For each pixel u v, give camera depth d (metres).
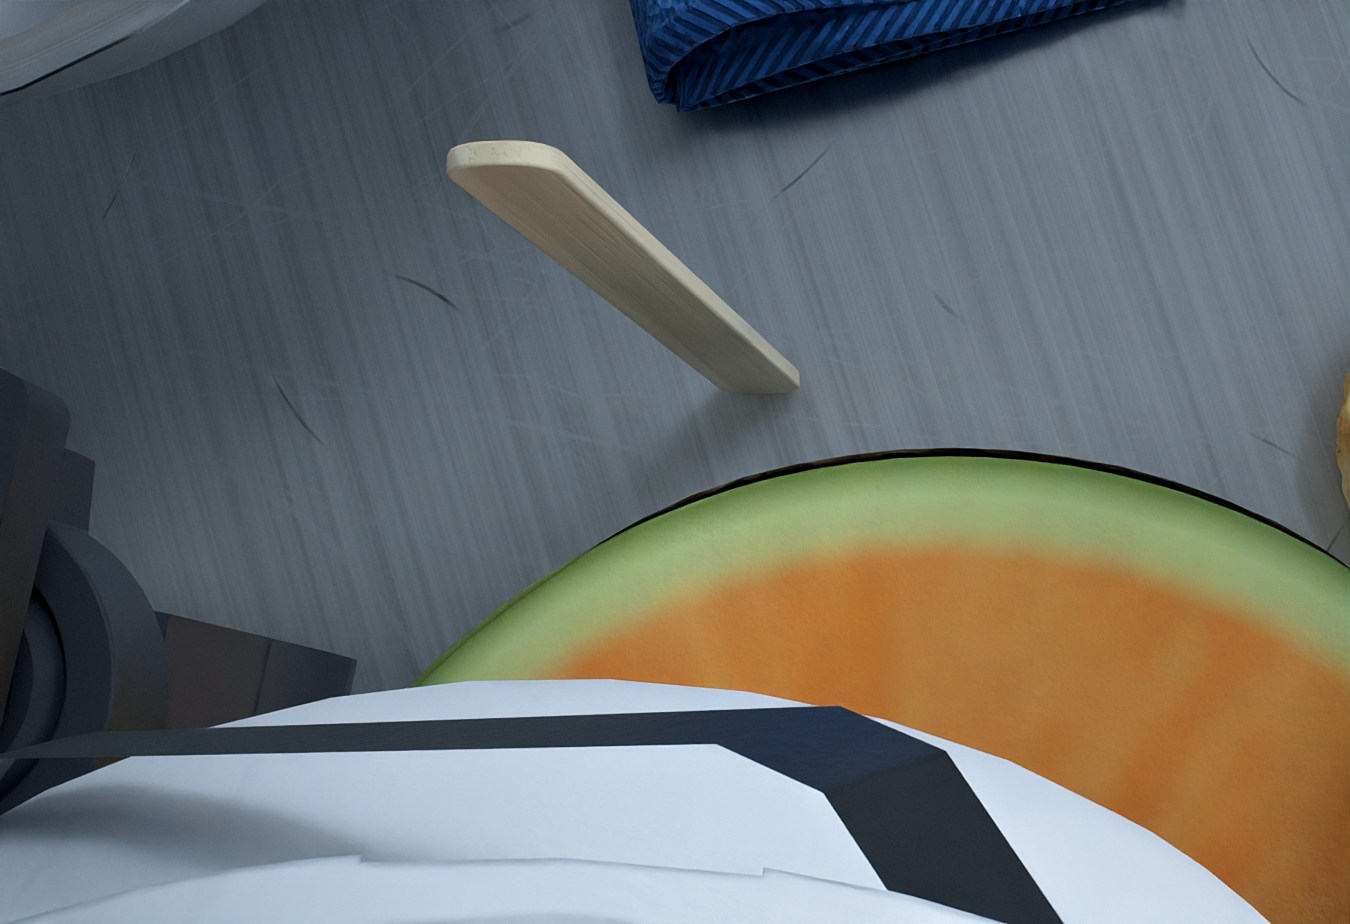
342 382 0.350
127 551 0.351
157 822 0.105
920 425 0.340
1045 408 0.338
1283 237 0.337
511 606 0.271
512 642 0.270
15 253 0.357
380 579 0.346
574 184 0.238
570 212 0.247
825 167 0.345
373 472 0.348
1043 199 0.341
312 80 0.355
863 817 0.072
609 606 0.270
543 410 0.346
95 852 0.103
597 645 0.269
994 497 0.266
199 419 0.352
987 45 0.344
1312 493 0.333
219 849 0.101
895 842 0.072
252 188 0.354
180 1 0.269
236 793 0.105
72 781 0.116
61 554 0.234
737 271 0.345
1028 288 0.340
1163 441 0.336
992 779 0.115
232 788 0.106
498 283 0.349
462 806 0.102
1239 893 0.259
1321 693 0.260
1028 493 0.266
